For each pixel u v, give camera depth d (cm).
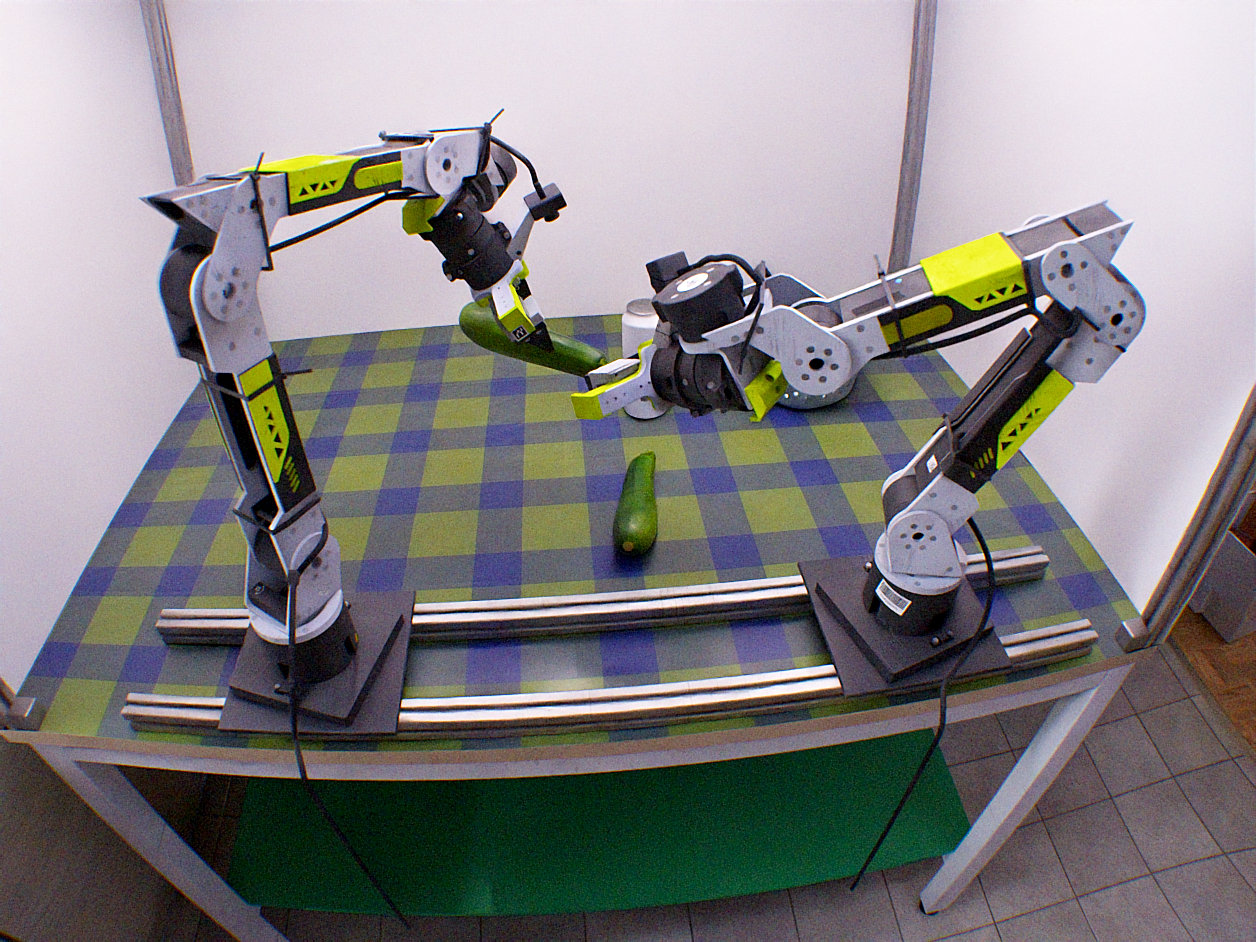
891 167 129.7
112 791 75.9
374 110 116.2
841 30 114.5
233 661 75.1
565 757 69.3
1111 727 152.9
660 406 68.6
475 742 68.1
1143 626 71.6
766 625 79.7
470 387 121.8
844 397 117.3
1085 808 136.3
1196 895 116.2
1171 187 65.6
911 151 125.1
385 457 106.3
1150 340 73.0
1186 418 67.8
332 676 67.8
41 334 78.7
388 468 104.1
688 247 136.4
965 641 70.1
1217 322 61.7
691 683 70.1
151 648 75.7
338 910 105.7
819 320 57.5
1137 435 76.9
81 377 88.3
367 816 121.6
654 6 110.8
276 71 109.7
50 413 80.6
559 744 68.0
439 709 68.2
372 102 115.4
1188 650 168.6
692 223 133.8
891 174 130.6
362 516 95.6
